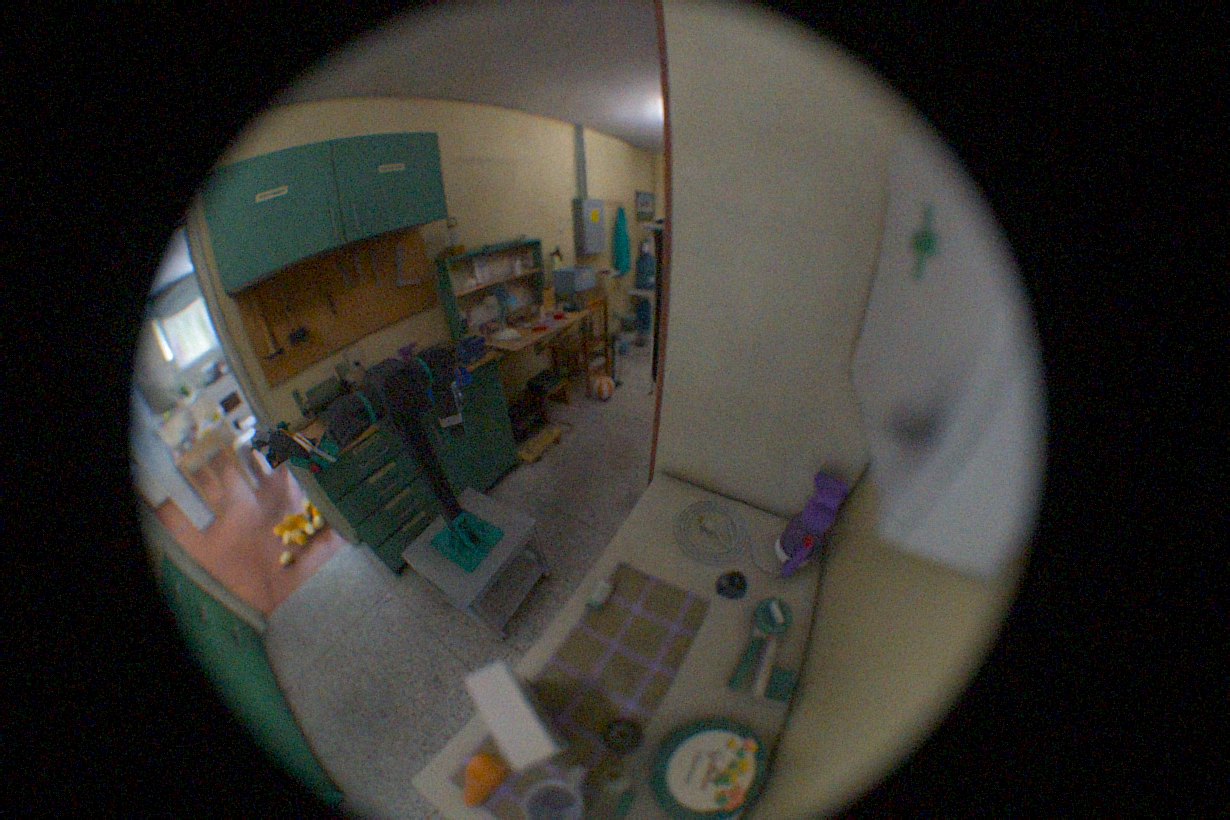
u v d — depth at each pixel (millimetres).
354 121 803
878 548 378
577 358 3130
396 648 1157
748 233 461
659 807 268
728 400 675
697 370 680
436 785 286
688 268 564
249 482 1929
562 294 2702
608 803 283
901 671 181
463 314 1812
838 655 338
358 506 1181
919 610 208
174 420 1768
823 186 336
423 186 1100
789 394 582
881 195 282
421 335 1703
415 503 1435
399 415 736
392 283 1407
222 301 689
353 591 1378
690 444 803
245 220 534
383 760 693
